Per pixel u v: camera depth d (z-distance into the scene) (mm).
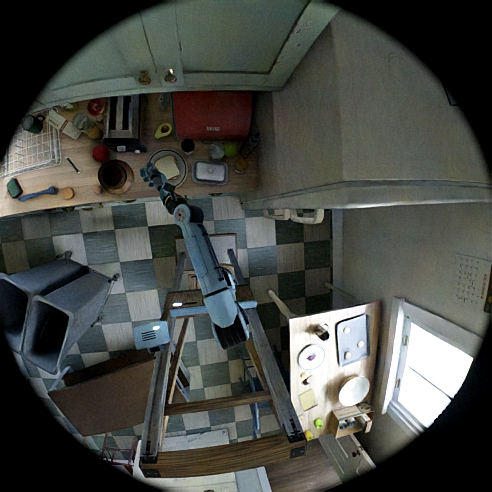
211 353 2336
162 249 2081
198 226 670
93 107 1009
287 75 641
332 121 540
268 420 2626
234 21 414
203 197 1907
